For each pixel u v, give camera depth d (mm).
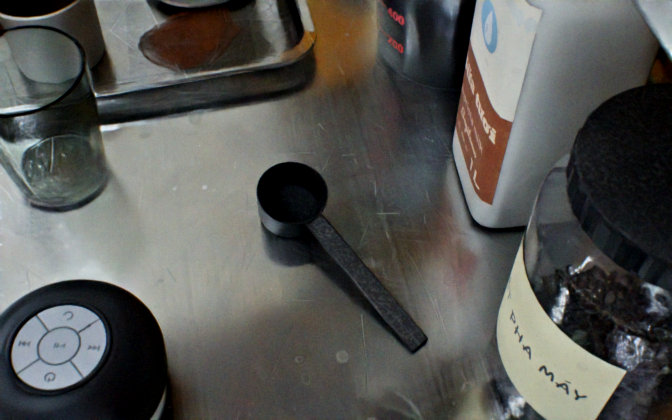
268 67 549
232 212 495
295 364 435
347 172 514
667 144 309
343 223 490
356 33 592
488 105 422
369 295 449
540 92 393
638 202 292
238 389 426
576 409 363
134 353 376
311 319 451
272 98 553
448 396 424
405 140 530
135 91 556
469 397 424
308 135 533
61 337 378
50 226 488
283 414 418
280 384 428
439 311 455
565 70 382
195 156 522
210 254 477
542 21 359
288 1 599
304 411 419
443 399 423
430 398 424
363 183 509
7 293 460
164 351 394
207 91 556
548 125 413
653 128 314
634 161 304
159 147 526
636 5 107
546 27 360
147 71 562
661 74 469
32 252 477
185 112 545
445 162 519
